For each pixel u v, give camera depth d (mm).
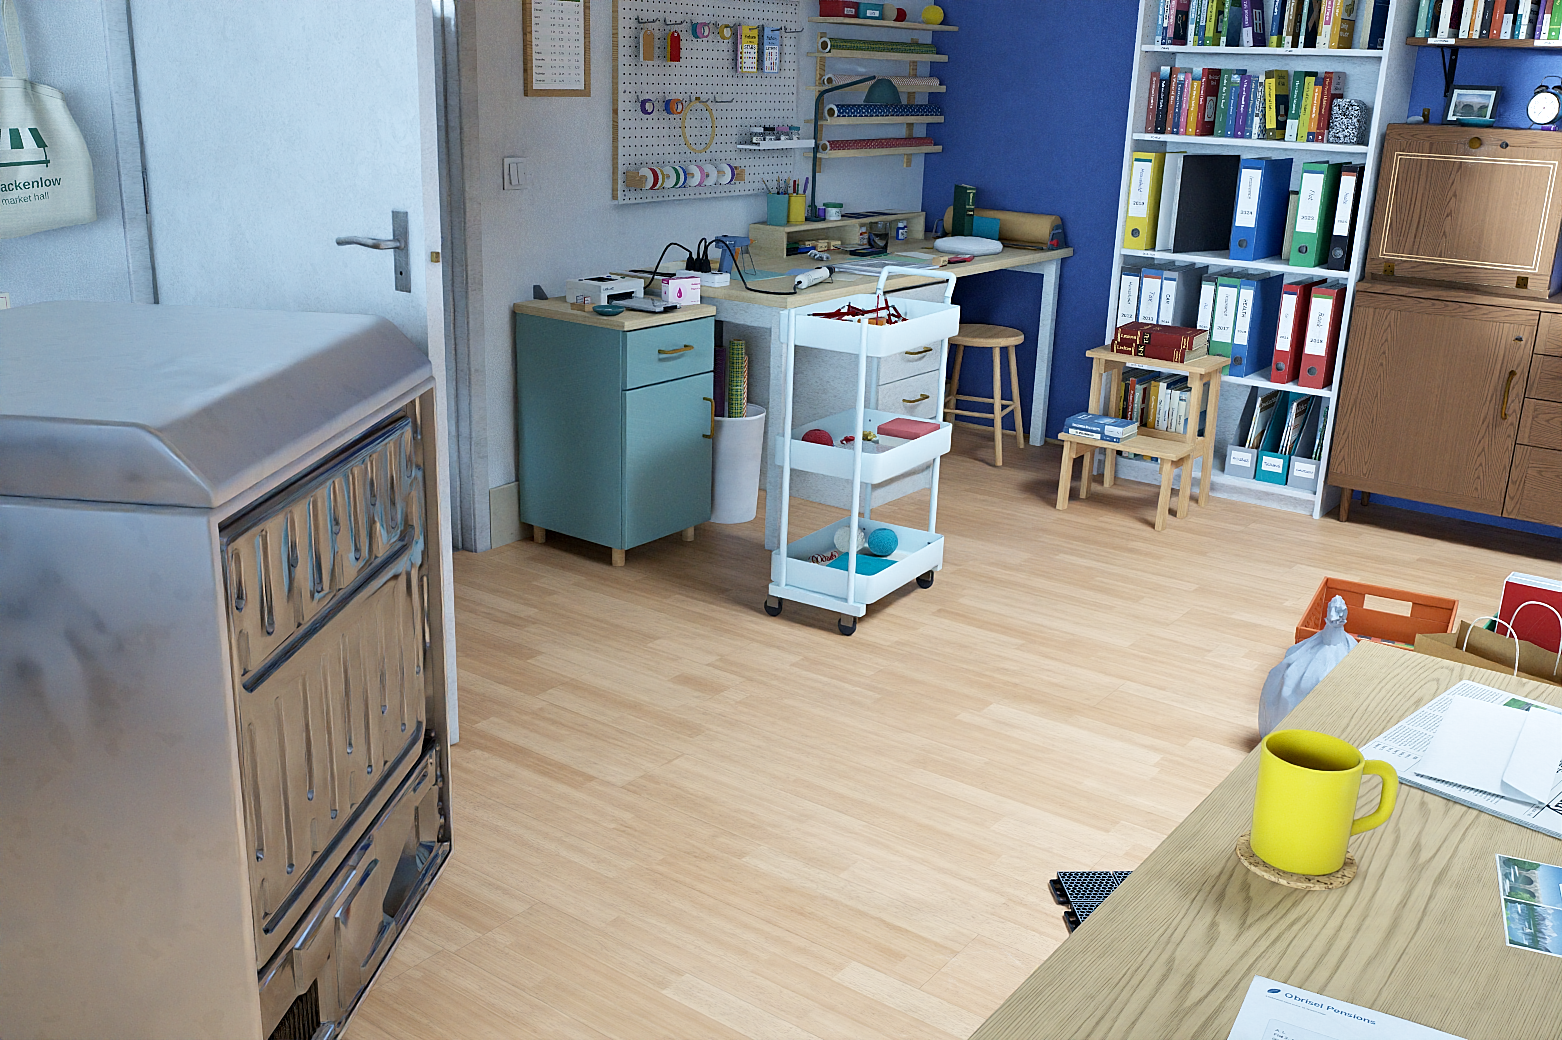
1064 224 5405
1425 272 4413
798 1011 2190
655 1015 2170
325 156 2768
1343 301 4674
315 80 2736
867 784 2891
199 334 2032
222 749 1638
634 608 3777
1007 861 2627
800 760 2982
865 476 3515
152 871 1697
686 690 3295
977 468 5223
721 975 2270
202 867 1688
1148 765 3012
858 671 3431
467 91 3785
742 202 4826
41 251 2992
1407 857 1223
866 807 2801
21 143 2841
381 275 2749
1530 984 1055
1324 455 4697
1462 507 4439
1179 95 4819
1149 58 4831
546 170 4084
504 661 3418
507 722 3106
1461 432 4393
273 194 2889
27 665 1631
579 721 3123
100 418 1561
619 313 3912
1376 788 1341
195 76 2954
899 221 5521
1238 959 1073
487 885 2494
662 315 3947
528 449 4165
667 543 4295
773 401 4131
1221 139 4678
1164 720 3226
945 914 2455
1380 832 1262
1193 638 3705
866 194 5414
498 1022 2142
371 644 2076
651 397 3978
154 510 1564
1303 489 4805
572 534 4135
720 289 4116
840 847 2654
